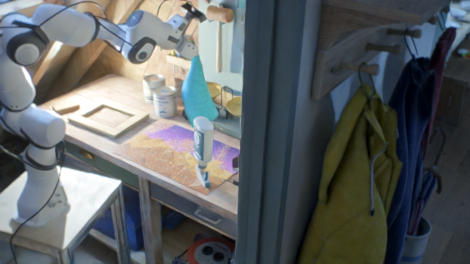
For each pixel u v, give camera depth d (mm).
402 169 1316
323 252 1179
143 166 2044
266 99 978
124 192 2623
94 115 2394
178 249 2547
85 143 2187
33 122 1618
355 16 909
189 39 2382
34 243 1693
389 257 1490
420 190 2142
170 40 1719
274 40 921
